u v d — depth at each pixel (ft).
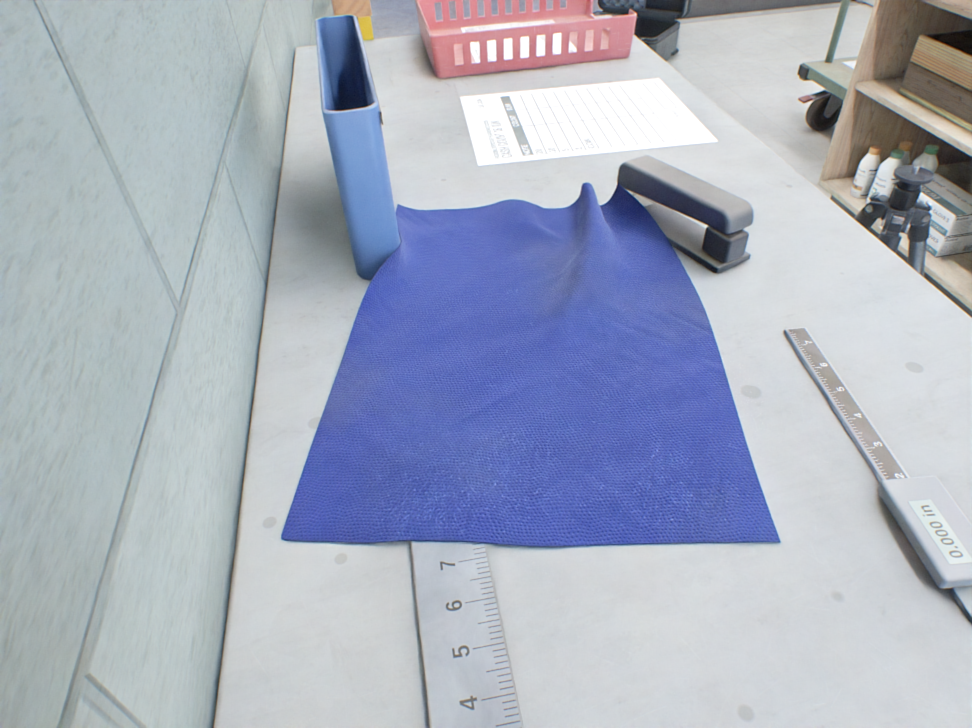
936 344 1.602
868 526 1.238
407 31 14.030
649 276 1.860
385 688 1.060
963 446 1.368
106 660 0.772
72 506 0.751
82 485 0.779
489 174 2.386
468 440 1.433
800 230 2.011
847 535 1.226
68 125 0.884
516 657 1.087
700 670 1.058
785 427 1.429
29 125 0.786
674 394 1.511
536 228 2.033
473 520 1.267
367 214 1.765
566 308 1.731
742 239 1.818
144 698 0.847
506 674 1.044
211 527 1.186
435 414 1.500
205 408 1.254
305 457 1.430
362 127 1.612
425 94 3.009
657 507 1.286
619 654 1.083
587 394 1.525
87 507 0.782
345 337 1.730
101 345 0.880
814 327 1.671
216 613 1.145
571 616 1.135
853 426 1.403
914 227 3.828
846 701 1.013
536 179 2.340
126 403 0.927
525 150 2.518
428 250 2.016
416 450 1.416
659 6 12.077
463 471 1.361
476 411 1.501
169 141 1.288
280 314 1.818
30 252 0.746
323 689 1.064
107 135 1.004
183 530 1.058
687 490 1.312
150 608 0.902
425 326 1.740
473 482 1.339
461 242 2.042
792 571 1.178
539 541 1.241
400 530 1.261
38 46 0.837
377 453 1.420
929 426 1.412
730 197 1.815
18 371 0.690
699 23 13.478
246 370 1.592
